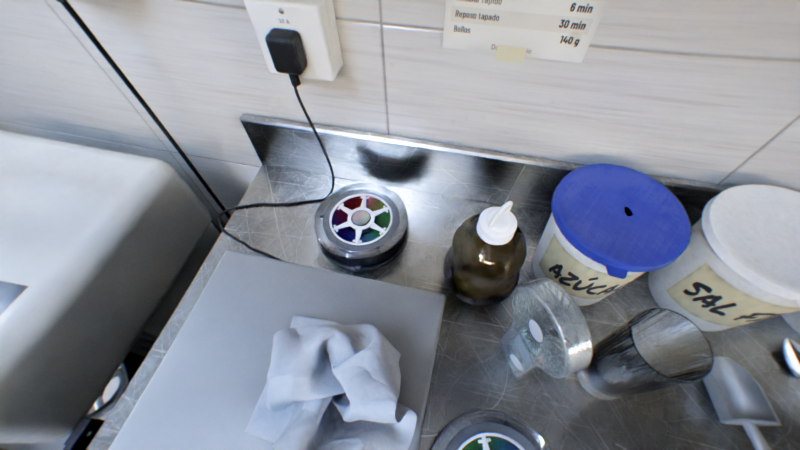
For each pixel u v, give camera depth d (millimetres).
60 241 456
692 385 423
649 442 391
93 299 462
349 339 321
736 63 350
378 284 411
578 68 383
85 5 460
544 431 397
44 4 474
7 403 397
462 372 432
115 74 547
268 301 401
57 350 433
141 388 426
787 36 326
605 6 329
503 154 491
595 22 341
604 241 366
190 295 490
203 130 609
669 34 340
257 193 587
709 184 459
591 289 423
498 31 367
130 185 508
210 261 519
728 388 418
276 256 522
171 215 560
